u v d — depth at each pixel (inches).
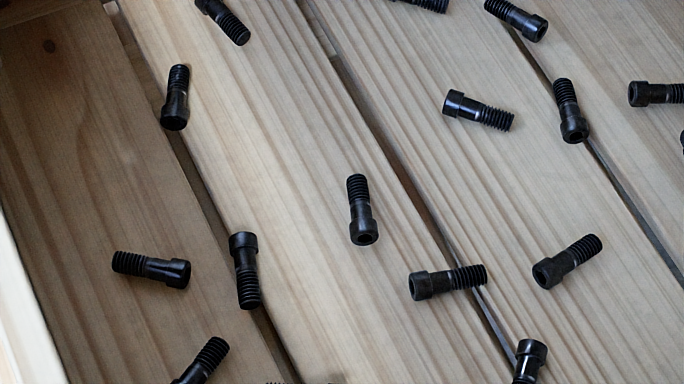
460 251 18.59
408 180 19.75
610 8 21.06
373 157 19.37
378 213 18.86
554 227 18.82
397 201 18.97
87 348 17.58
